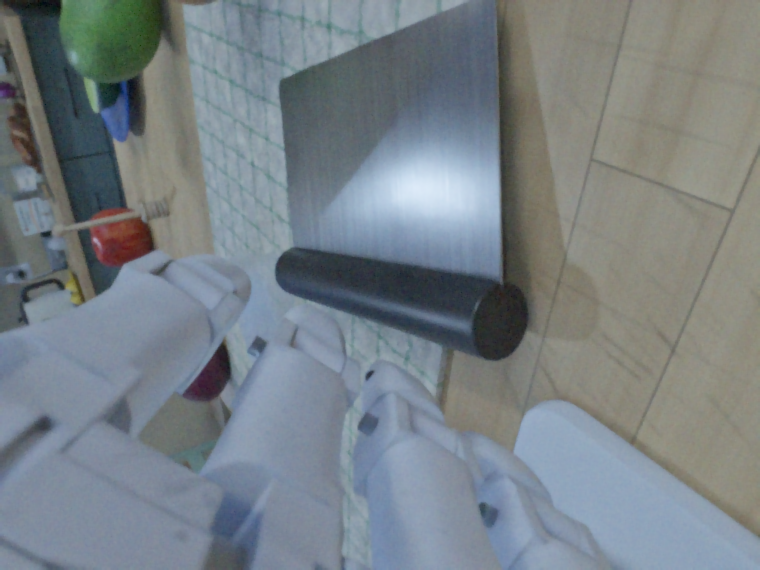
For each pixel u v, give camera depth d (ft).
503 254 0.625
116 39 1.188
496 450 0.303
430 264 0.653
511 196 0.590
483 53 0.529
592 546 0.241
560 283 0.570
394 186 0.686
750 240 0.407
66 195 5.980
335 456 0.180
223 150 1.219
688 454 0.504
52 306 7.159
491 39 0.518
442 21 0.567
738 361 0.441
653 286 0.484
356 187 0.759
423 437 0.234
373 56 0.676
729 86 0.387
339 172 0.790
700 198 0.428
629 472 0.527
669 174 0.443
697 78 0.403
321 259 0.836
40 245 7.523
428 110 0.609
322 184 0.837
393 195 0.691
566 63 0.488
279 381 0.205
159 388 0.164
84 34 1.169
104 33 1.174
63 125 5.718
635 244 0.486
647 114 0.443
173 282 0.235
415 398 0.294
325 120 0.798
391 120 0.668
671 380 0.496
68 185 6.026
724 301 0.436
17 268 7.460
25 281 7.622
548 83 0.510
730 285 0.428
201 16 1.101
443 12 0.564
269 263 1.192
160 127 1.640
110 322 0.164
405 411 0.254
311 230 0.893
